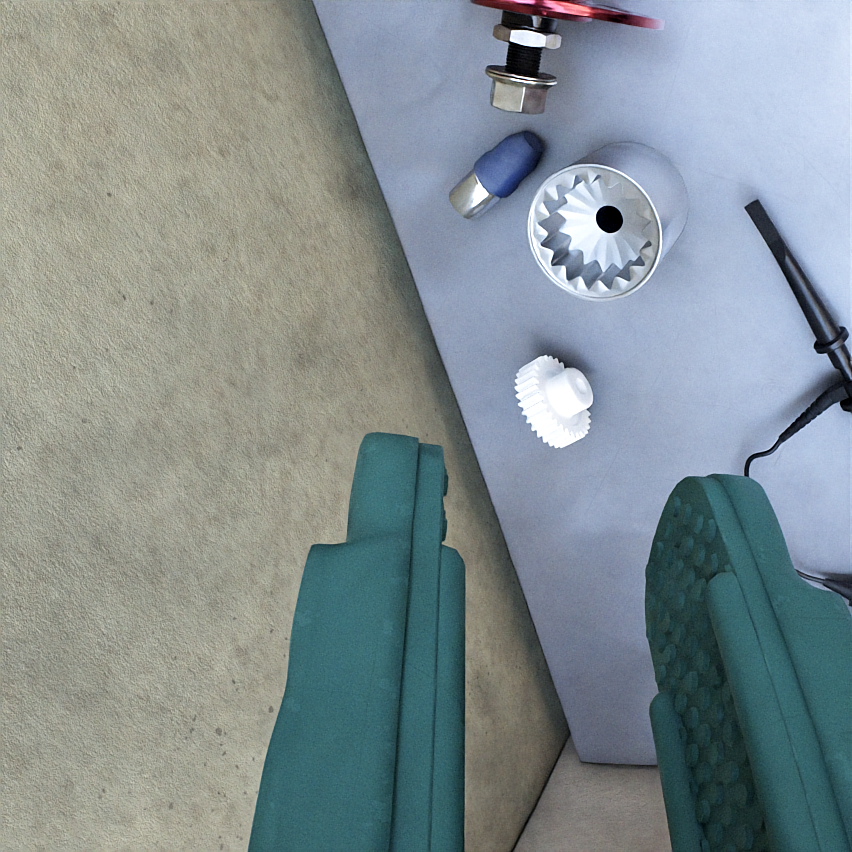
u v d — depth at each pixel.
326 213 0.295
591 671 0.357
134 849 0.190
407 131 0.278
